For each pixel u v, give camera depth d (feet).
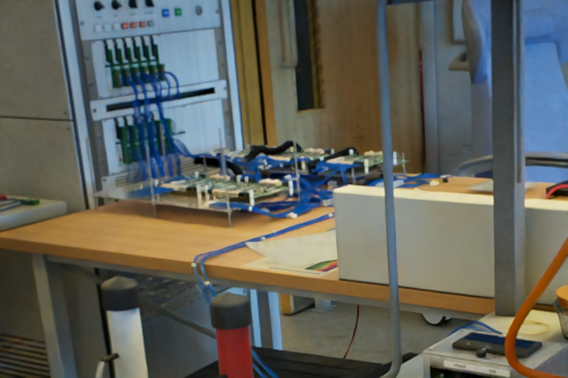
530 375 3.943
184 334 9.965
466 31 12.441
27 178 9.060
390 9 15.562
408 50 16.093
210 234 7.442
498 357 4.488
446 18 15.979
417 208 5.816
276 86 13.729
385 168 4.403
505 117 5.144
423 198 5.782
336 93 14.784
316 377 8.698
